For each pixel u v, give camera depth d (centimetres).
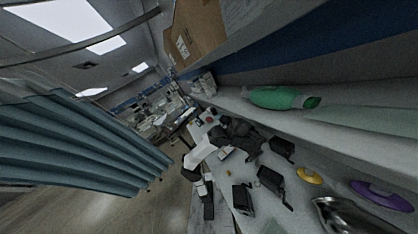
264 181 47.0
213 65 86.5
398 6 26.4
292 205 45.8
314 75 38.4
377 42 29.1
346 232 32.4
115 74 371.6
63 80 260.6
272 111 38.7
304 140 26.1
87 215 250.2
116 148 137.5
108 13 154.5
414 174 19.2
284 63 42.6
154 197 187.7
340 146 23.5
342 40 31.3
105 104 568.6
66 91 103.7
